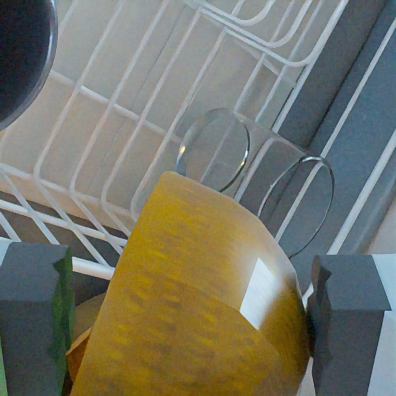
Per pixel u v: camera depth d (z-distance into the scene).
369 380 0.109
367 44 0.662
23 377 0.104
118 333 0.092
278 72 0.555
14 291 0.099
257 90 0.579
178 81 0.513
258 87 0.578
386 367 0.105
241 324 0.098
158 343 0.093
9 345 0.101
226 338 0.096
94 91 0.463
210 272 0.099
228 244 0.104
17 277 0.102
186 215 0.104
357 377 0.109
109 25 0.421
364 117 0.645
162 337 0.093
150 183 0.536
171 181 0.112
